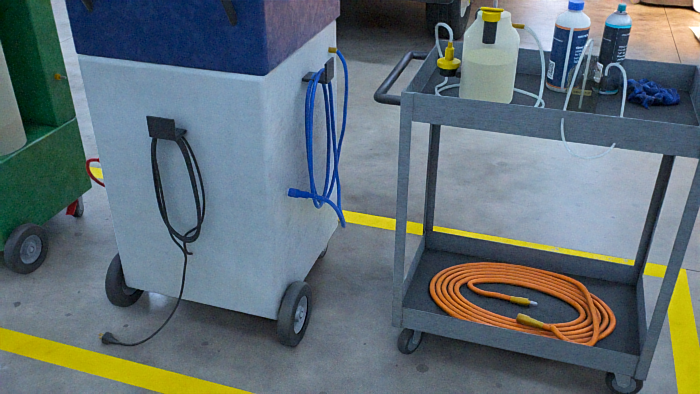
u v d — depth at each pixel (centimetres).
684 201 282.8
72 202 260.9
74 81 403.6
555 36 173.1
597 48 458.7
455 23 443.3
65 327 214.6
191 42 164.3
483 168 308.1
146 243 202.2
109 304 224.5
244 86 164.6
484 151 323.2
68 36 481.1
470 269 217.9
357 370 198.5
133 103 177.9
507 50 160.3
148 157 185.4
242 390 191.6
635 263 209.2
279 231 189.3
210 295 204.6
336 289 231.5
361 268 242.0
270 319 218.1
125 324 215.9
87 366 199.7
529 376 196.5
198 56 165.7
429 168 215.6
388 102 164.9
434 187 218.5
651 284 234.1
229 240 191.1
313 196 187.2
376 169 307.2
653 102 170.4
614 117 147.0
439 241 227.8
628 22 167.6
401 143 166.0
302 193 187.8
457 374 197.2
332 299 226.9
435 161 213.7
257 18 155.7
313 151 206.3
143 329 213.9
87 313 220.5
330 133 206.6
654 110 167.6
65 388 192.3
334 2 200.1
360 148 325.8
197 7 159.2
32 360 201.9
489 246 222.5
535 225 266.7
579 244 255.2
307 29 182.6
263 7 154.5
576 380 195.2
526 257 220.1
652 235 200.6
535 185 294.5
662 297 164.2
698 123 160.8
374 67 425.4
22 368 199.1
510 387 192.8
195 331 213.1
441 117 159.8
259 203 181.0
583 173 304.1
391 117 357.9
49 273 239.2
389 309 222.4
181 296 201.9
